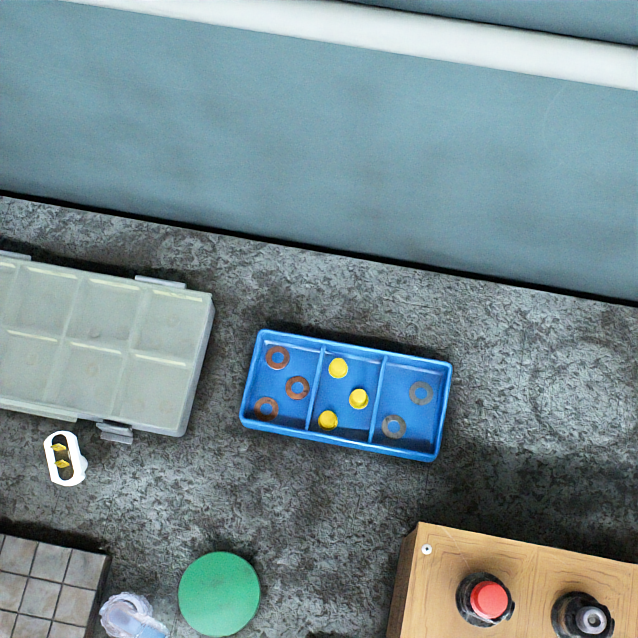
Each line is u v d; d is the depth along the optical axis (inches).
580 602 18.97
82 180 27.62
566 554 20.12
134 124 23.38
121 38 19.62
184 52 19.66
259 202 26.57
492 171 22.02
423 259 28.28
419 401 26.27
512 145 20.67
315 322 27.34
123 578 25.05
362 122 21.01
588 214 23.18
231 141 23.22
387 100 19.90
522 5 16.04
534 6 16.00
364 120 20.91
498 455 25.96
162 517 25.56
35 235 28.43
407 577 20.72
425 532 20.33
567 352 26.90
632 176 20.94
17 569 24.33
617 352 26.88
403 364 26.64
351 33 16.51
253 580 24.00
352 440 25.22
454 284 27.66
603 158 20.43
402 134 21.18
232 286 27.76
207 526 25.46
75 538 25.42
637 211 22.51
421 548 20.22
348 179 23.98
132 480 25.91
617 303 28.59
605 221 23.37
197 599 23.87
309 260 28.00
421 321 27.30
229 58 19.54
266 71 19.74
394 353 26.01
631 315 27.24
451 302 27.47
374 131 21.30
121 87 21.67
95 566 24.32
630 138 19.43
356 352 26.46
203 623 23.68
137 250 28.21
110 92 22.01
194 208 27.99
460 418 26.32
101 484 25.89
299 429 25.36
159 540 25.36
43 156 26.47
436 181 23.10
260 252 28.11
